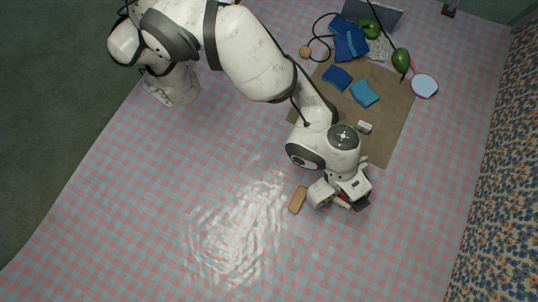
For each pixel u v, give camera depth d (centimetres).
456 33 120.6
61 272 89.9
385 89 111.3
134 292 88.3
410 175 100.3
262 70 51.5
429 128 106.0
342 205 87.3
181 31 48.4
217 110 108.6
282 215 95.9
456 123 106.7
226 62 50.8
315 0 125.8
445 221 95.0
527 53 105.6
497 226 79.5
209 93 111.0
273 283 89.3
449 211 96.1
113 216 95.9
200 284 89.2
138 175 100.5
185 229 94.5
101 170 101.1
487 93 111.0
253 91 54.3
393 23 112.6
